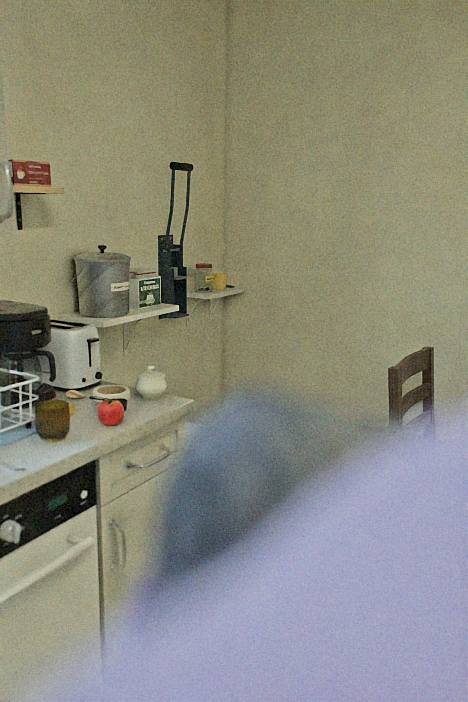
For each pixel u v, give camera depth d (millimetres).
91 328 1846
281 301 2888
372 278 2640
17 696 1391
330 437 187
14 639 1358
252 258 2923
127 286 2134
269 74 2700
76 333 1793
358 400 2785
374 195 2566
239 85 2783
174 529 216
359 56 2490
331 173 2643
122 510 1608
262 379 3027
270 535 179
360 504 130
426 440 146
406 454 142
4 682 1352
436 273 2499
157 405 1730
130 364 2509
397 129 2468
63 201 2089
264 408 202
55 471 1351
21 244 1967
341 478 178
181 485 219
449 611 92
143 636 104
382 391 2717
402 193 2506
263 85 2724
